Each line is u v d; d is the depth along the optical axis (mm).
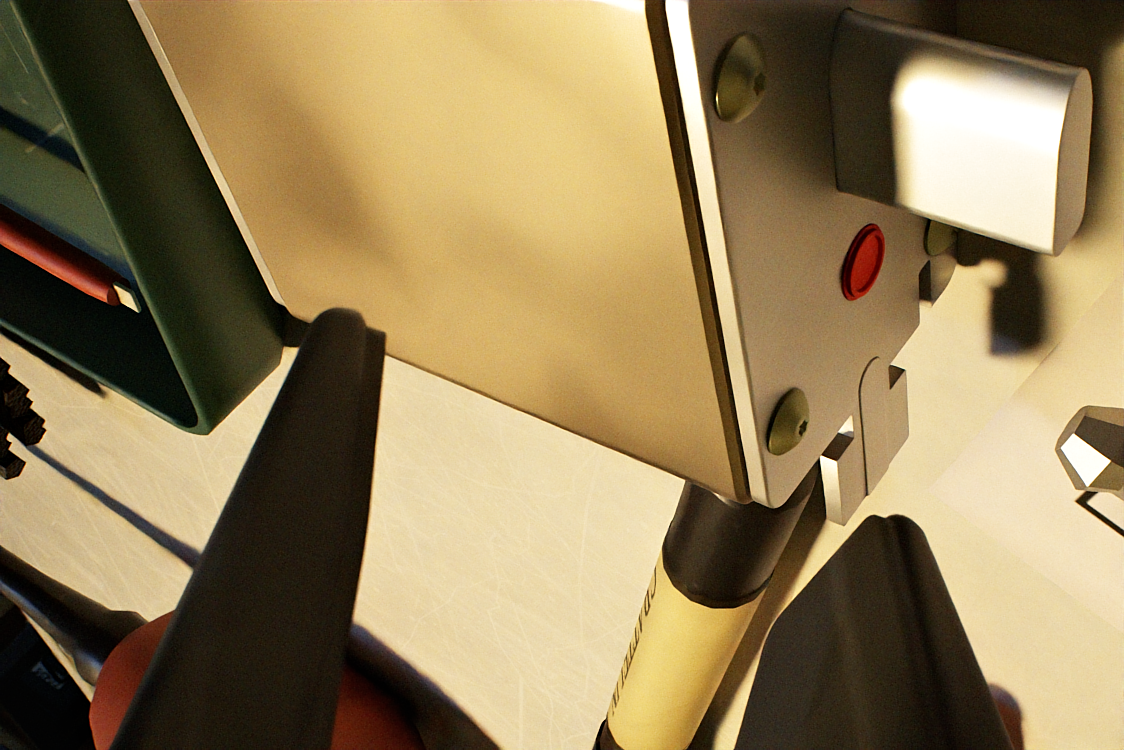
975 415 137
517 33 86
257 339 197
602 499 191
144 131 163
